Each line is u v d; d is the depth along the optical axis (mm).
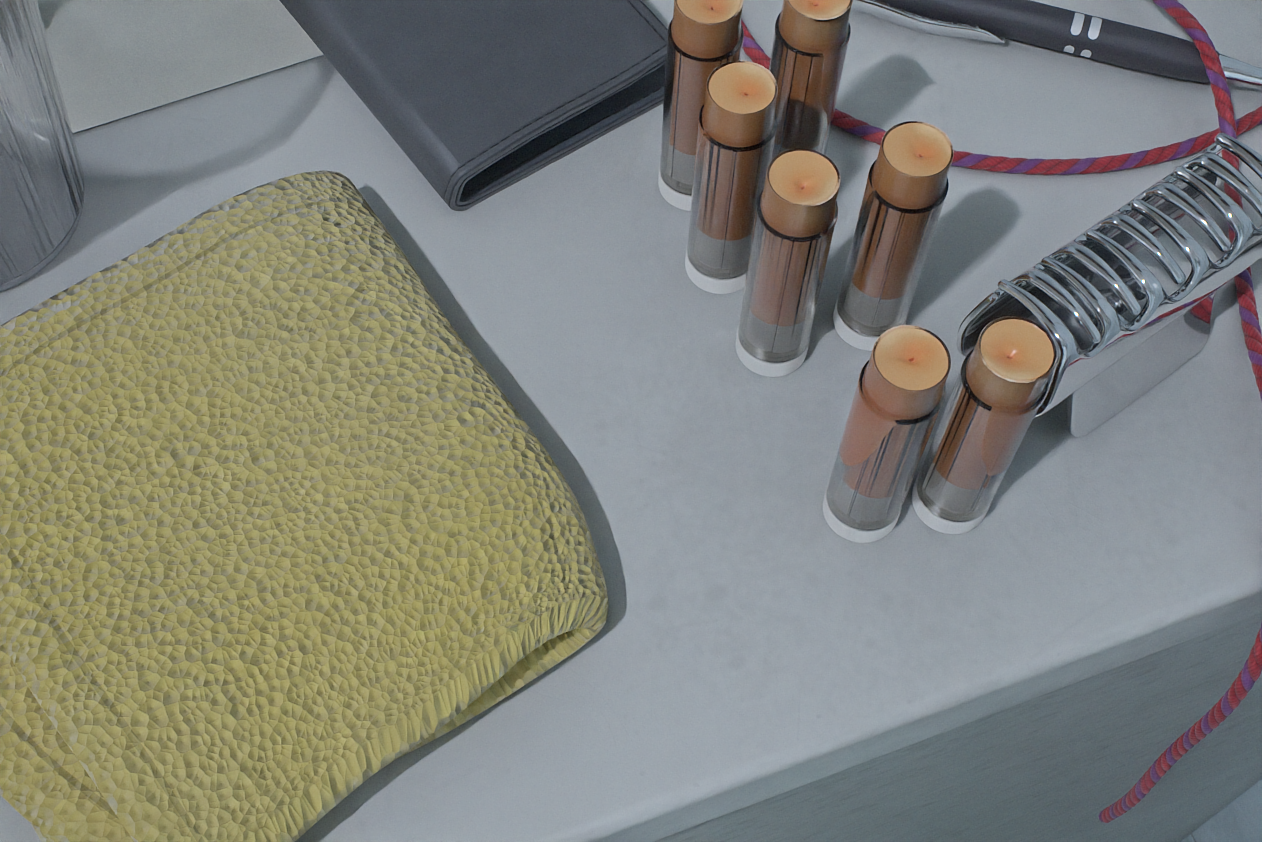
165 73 432
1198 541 371
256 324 365
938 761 437
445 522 344
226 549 341
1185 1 458
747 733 345
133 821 310
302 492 348
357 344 365
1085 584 365
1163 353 386
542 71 414
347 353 363
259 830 314
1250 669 378
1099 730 487
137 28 440
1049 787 542
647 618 358
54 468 347
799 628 358
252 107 428
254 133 424
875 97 437
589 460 377
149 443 352
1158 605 363
